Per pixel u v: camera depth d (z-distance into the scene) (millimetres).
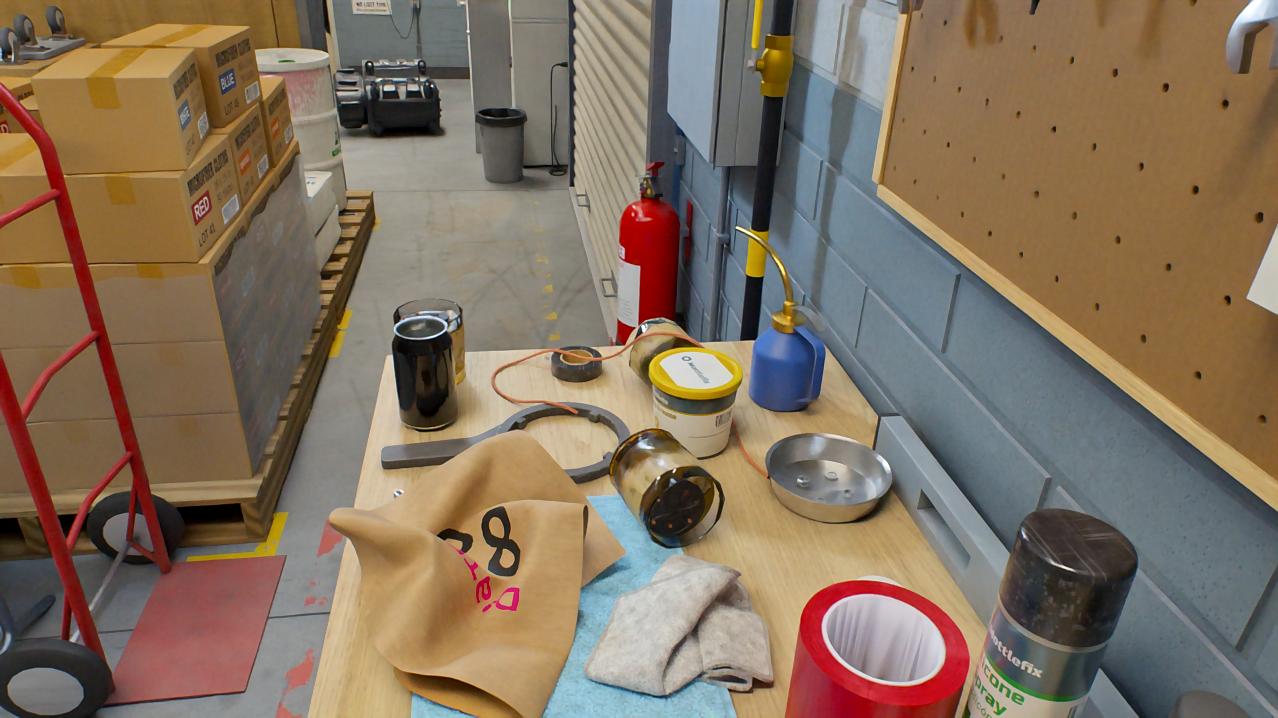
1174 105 546
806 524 865
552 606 719
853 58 1089
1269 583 523
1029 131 695
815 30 1213
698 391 905
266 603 1964
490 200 4564
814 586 787
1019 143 709
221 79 2123
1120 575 481
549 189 4769
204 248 1909
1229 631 552
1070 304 654
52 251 1829
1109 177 606
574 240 4088
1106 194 610
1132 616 638
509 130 4694
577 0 4101
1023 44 698
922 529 856
